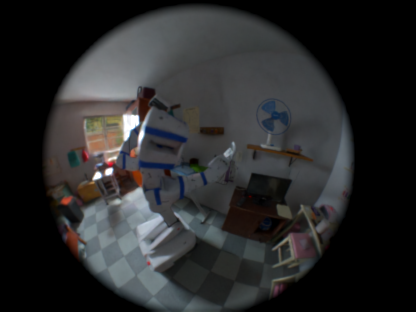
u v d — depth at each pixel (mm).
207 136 1100
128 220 949
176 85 1108
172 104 1264
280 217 462
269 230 616
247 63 518
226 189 1155
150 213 1203
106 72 441
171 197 337
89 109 877
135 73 751
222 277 369
